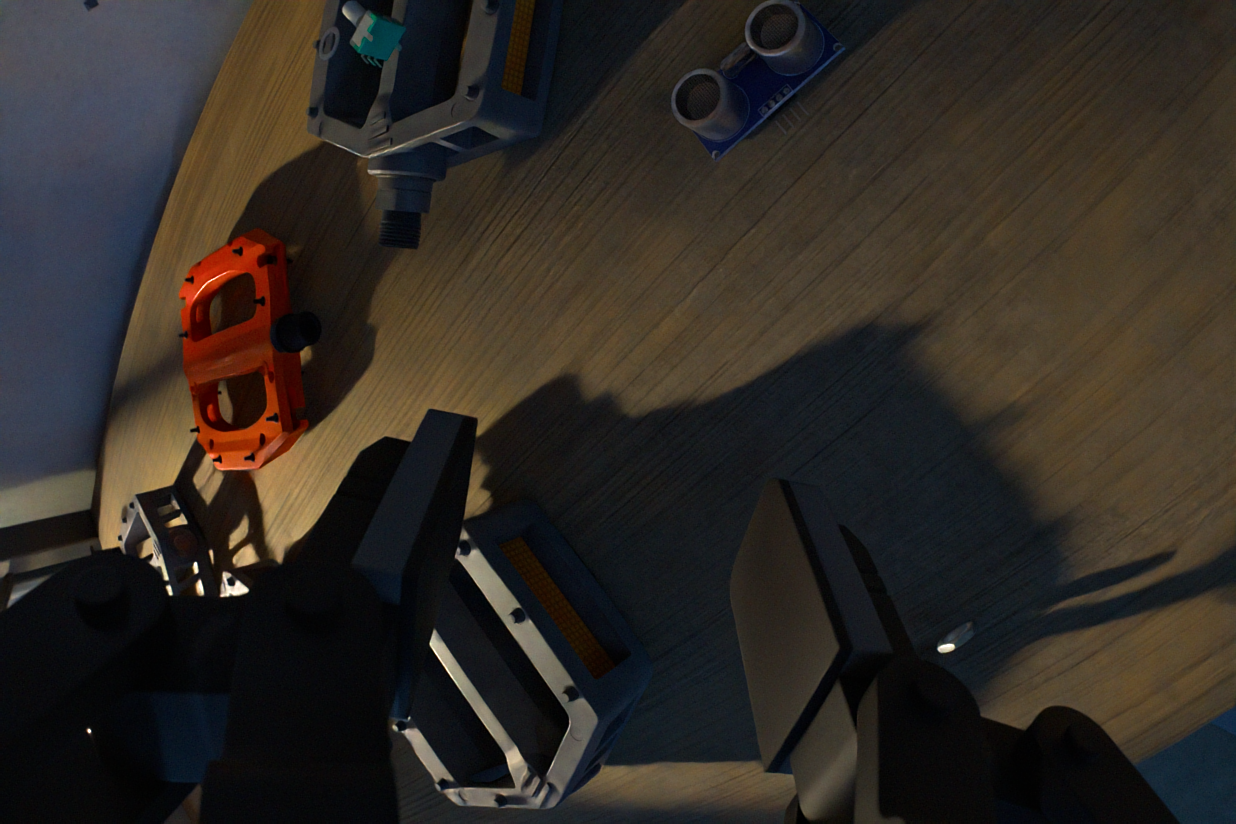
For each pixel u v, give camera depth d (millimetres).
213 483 370
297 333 265
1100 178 123
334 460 291
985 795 51
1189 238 113
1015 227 137
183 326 332
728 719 198
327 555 69
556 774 196
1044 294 136
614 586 215
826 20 152
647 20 180
